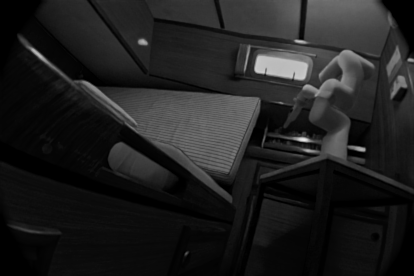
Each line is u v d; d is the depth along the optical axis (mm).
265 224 960
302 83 1462
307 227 897
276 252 890
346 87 716
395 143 953
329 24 1239
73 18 1301
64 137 176
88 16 1251
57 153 172
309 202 955
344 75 752
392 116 1028
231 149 1003
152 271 361
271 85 1538
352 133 1564
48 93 155
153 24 1663
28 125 144
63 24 1389
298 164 592
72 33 1474
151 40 1685
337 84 706
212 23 1548
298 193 851
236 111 1231
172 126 1221
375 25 1101
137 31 1517
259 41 1522
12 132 132
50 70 153
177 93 1529
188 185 447
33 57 137
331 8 1141
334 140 700
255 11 1350
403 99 907
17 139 137
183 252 436
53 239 164
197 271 573
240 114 1203
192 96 1458
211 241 658
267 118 1799
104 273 245
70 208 191
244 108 1243
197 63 1646
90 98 196
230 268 909
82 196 204
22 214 145
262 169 1085
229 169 919
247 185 1083
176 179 443
